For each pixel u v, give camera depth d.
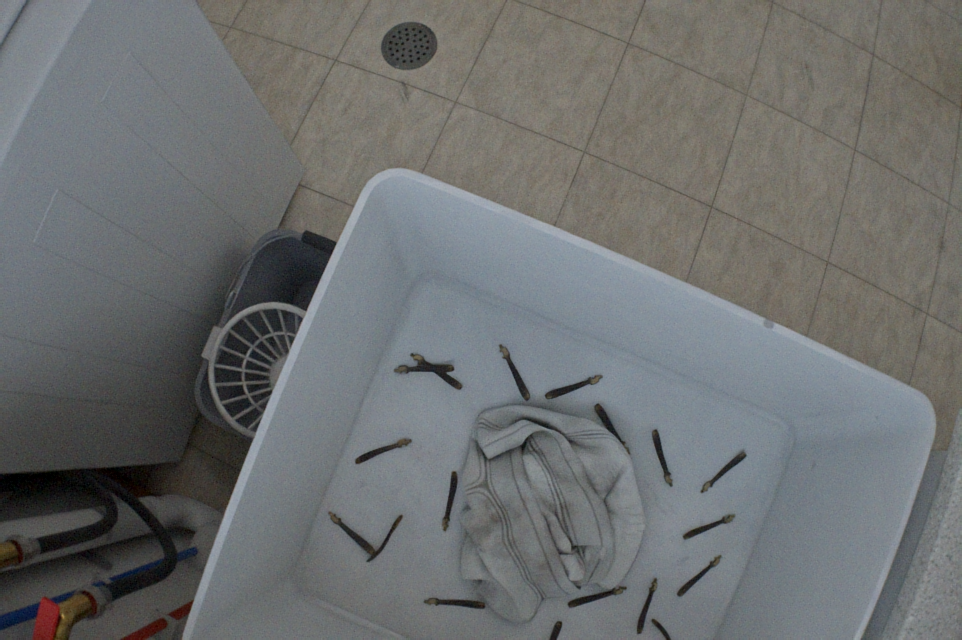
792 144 1.591
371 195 0.652
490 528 0.836
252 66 1.604
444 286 0.949
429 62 1.607
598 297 0.762
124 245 0.936
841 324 1.527
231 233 1.291
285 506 0.750
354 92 1.594
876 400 0.686
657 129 1.589
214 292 1.313
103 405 1.030
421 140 1.577
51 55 0.633
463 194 0.646
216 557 0.594
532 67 1.608
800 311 1.530
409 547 0.898
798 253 1.550
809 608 0.694
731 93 1.607
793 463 0.893
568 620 0.885
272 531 0.734
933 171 1.591
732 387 0.884
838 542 0.702
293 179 1.485
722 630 0.866
